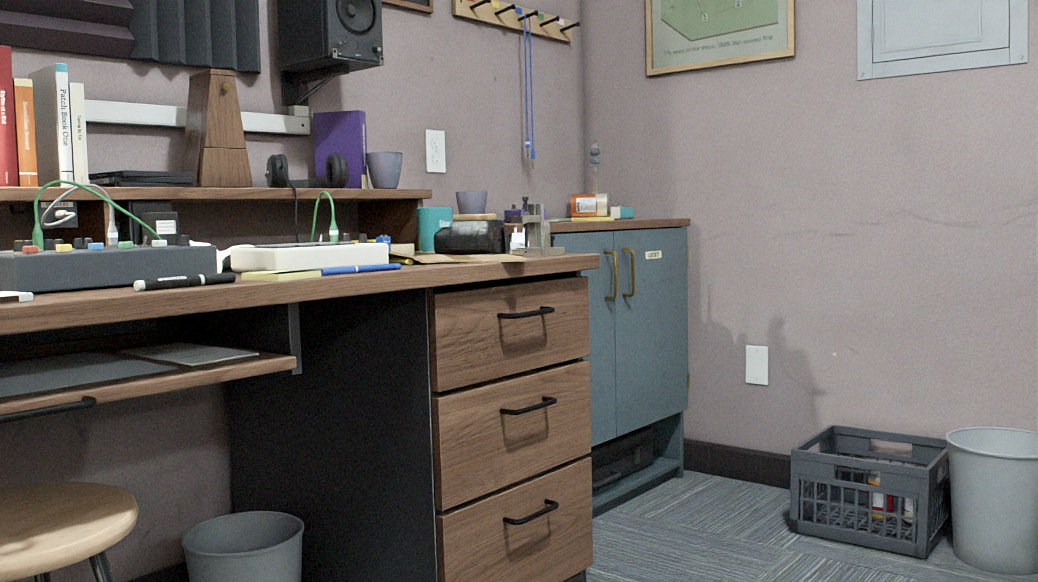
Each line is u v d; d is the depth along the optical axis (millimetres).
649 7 2600
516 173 2560
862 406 2296
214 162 1591
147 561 1701
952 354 2134
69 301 894
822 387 2365
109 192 1379
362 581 1534
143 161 1667
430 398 1376
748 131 2444
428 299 1360
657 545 2057
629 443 2416
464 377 1409
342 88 2043
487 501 1465
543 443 1582
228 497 1843
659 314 2400
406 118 2208
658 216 2662
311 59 1769
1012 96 1995
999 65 2005
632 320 2290
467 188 2397
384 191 1842
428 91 2265
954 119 2085
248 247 1282
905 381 2216
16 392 935
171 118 1681
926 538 1895
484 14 2395
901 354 2217
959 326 2118
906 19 2133
